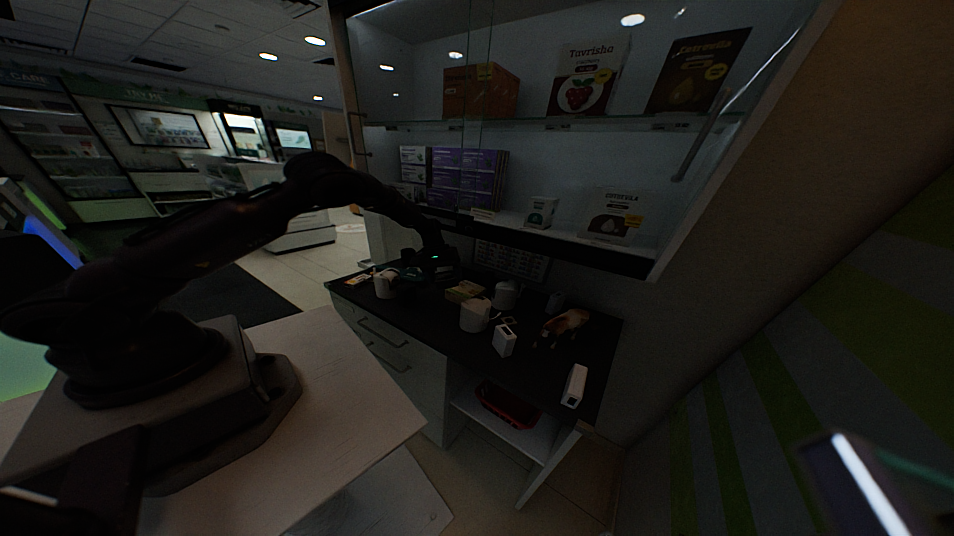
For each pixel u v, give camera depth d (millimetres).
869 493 90
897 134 392
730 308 614
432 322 701
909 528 79
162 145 3612
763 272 551
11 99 2615
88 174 3126
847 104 404
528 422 736
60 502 204
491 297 790
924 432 259
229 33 2755
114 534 190
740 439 476
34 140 2895
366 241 3383
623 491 867
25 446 238
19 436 246
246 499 315
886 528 82
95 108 3107
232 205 259
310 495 323
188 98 3600
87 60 4236
